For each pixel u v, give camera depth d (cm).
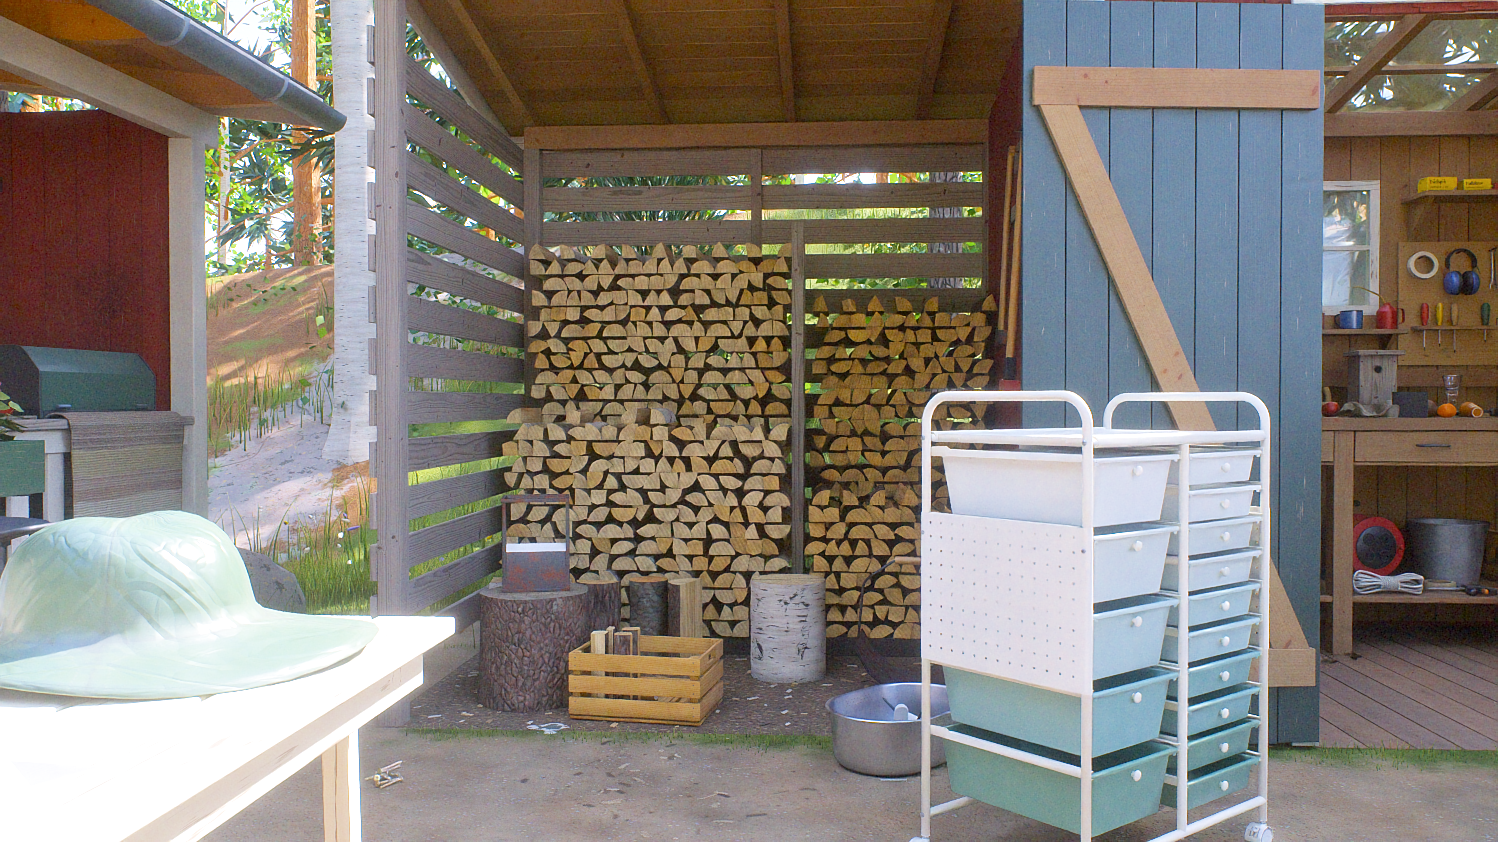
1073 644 210.3
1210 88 309.3
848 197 504.6
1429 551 461.1
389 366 340.6
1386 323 481.0
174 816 73.8
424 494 382.5
